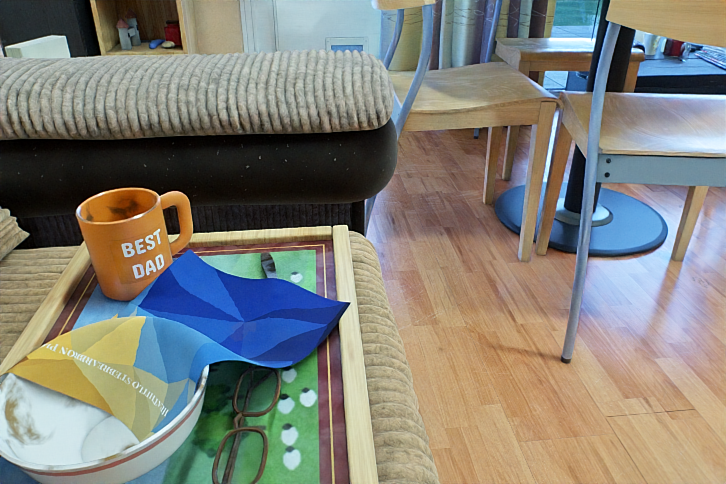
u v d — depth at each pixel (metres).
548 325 1.376
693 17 0.970
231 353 0.445
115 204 0.621
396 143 0.885
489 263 1.629
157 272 0.600
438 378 1.212
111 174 0.789
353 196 0.860
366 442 0.426
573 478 0.994
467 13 2.461
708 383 1.203
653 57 2.637
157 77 0.789
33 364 0.427
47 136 0.762
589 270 1.598
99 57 0.888
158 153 0.791
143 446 0.360
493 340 1.325
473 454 1.038
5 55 2.189
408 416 0.530
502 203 1.945
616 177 1.148
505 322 1.386
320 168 0.820
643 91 2.341
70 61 0.850
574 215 1.832
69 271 0.635
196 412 0.404
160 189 0.811
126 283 0.587
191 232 0.659
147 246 0.580
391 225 1.834
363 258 0.764
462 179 2.171
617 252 1.661
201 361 0.424
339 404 0.472
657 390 1.184
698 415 1.124
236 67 0.818
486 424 1.101
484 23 2.504
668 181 1.142
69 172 0.781
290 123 0.791
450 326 1.371
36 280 0.719
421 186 2.111
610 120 1.299
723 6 0.944
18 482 0.413
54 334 0.557
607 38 1.077
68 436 0.432
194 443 0.441
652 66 2.460
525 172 2.237
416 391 1.178
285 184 0.827
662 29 1.003
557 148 1.501
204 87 0.779
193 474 0.416
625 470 1.009
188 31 2.348
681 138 1.211
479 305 1.448
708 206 1.971
